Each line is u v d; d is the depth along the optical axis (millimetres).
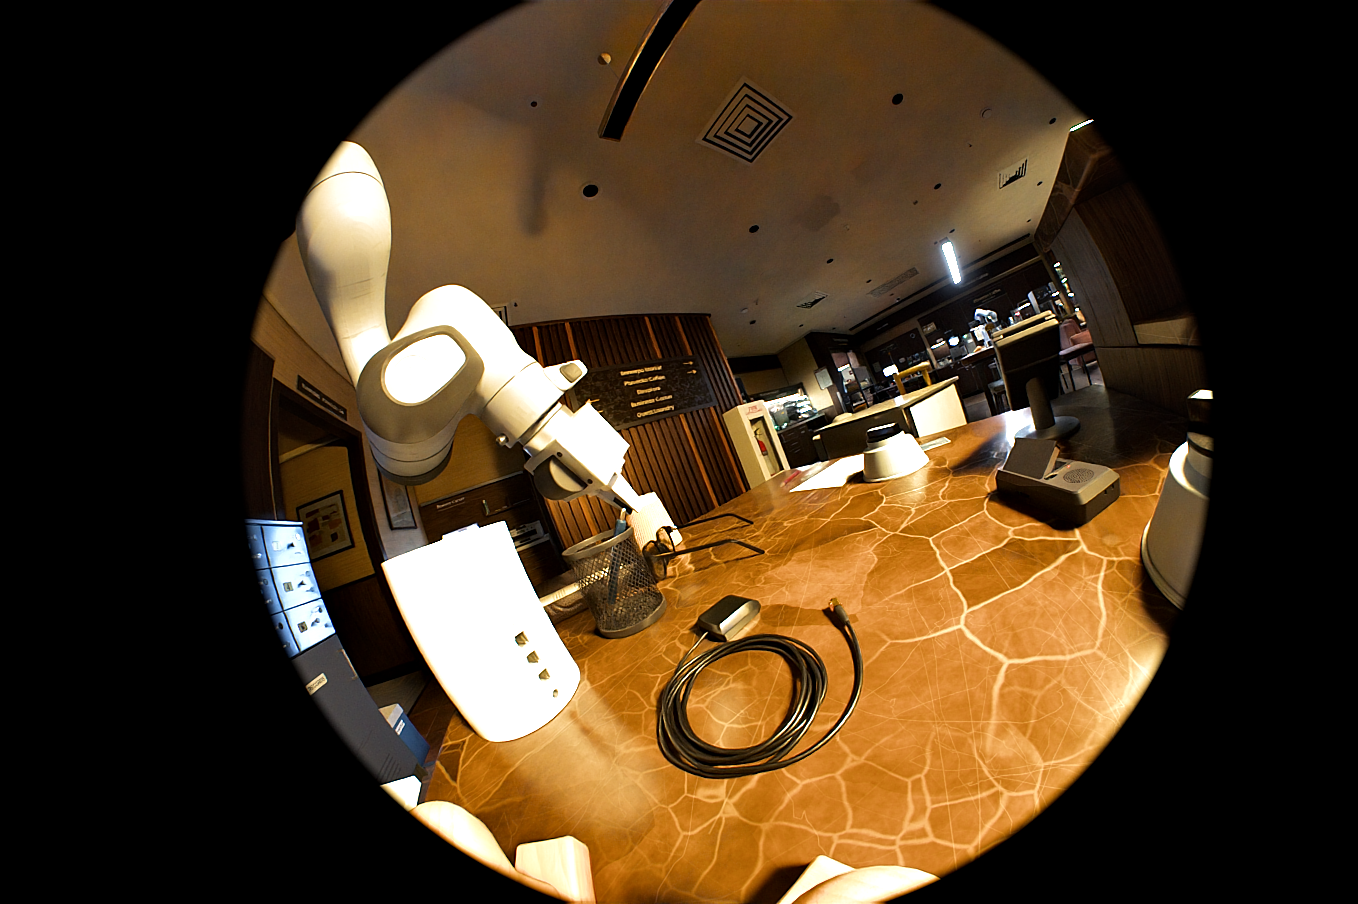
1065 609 62
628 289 2379
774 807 51
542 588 397
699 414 1997
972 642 87
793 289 3584
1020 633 72
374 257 108
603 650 205
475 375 177
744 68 663
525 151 752
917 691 80
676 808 56
